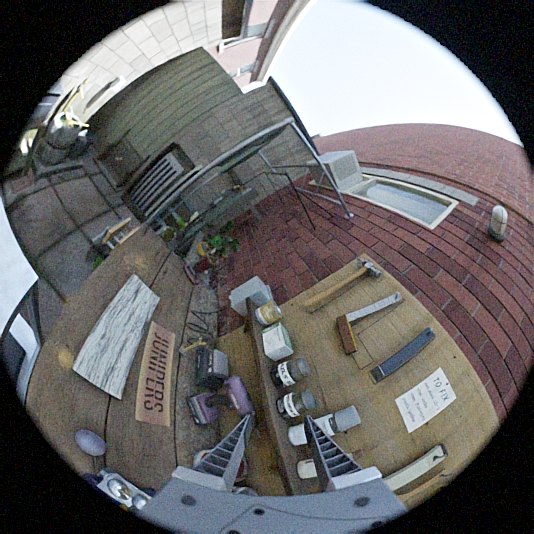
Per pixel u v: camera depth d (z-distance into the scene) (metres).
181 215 2.108
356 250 0.734
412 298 0.398
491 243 0.260
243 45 2.046
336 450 0.063
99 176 1.173
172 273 0.726
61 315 0.175
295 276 0.850
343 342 0.425
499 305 0.159
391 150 1.339
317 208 1.228
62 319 0.174
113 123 1.035
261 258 1.152
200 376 0.477
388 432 0.194
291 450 0.227
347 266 0.642
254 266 1.115
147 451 0.156
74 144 0.560
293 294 0.767
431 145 0.969
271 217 1.587
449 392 0.157
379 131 2.417
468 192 0.446
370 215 0.850
